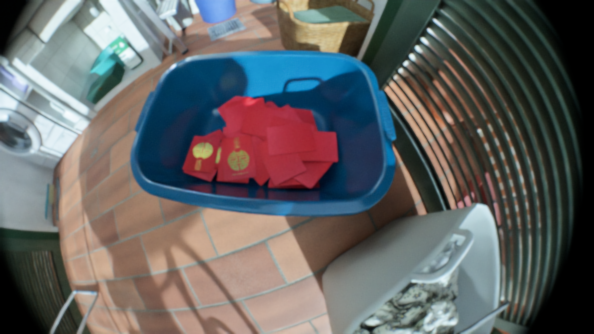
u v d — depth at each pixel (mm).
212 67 347
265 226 375
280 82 395
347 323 122
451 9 101
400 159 419
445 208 290
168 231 365
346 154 345
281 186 347
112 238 341
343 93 363
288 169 356
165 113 313
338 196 255
